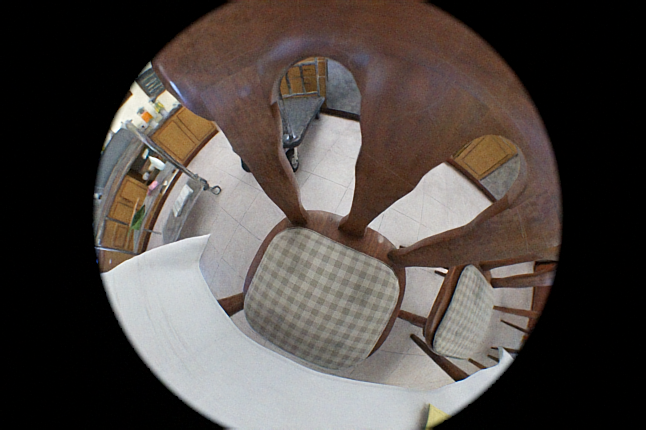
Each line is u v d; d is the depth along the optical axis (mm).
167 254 106
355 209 185
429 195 819
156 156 641
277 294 209
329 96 992
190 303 94
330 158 957
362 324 184
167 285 77
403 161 86
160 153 262
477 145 539
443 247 116
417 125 56
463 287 182
